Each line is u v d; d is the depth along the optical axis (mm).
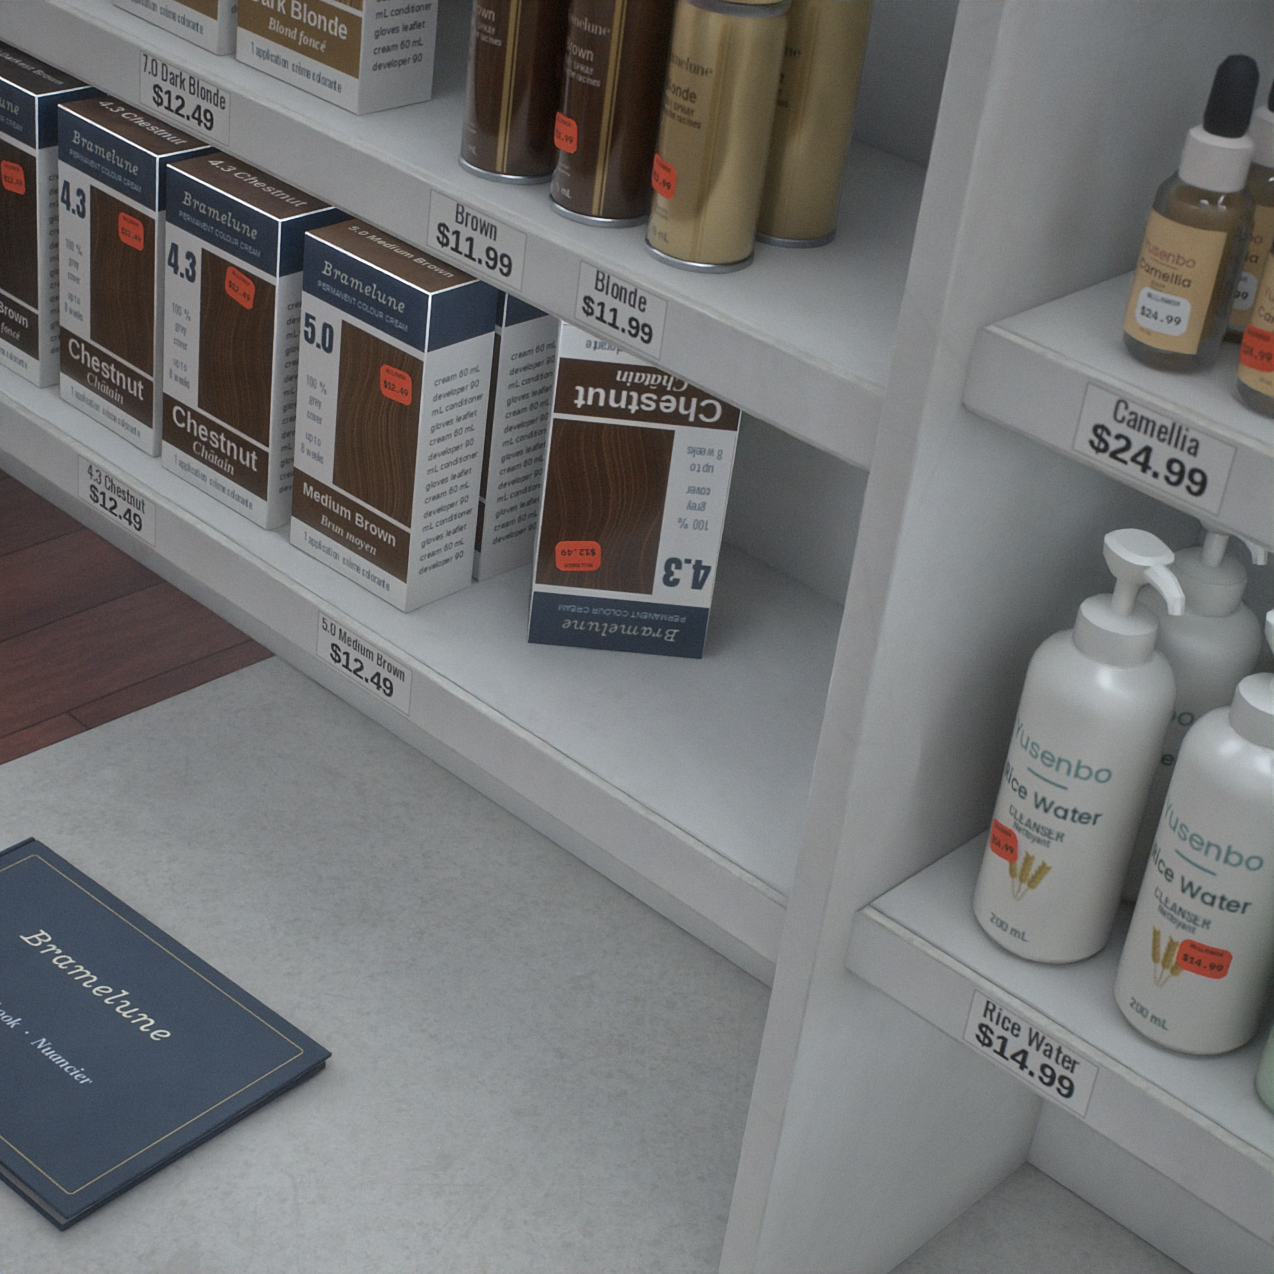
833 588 1178
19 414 1252
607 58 912
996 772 969
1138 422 765
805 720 1078
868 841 908
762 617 1156
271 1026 1211
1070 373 777
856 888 918
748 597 1171
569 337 1027
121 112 1188
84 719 1452
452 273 1057
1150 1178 1152
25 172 1222
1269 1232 830
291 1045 1200
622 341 919
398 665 1086
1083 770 858
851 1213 1060
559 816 1037
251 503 1173
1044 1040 877
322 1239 1106
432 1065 1219
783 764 1045
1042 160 782
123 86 1096
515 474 1136
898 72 1054
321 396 1109
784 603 1170
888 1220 1098
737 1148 1192
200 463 1192
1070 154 794
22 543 1627
